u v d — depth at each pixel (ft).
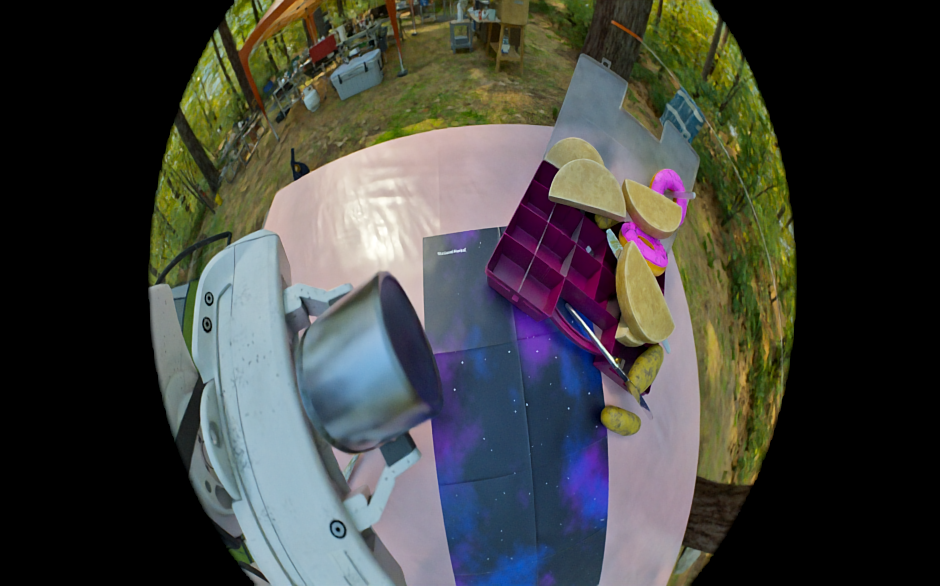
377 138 6.013
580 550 0.554
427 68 8.087
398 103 6.805
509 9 5.050
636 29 1.990
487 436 0.835
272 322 0.211
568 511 0.670
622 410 0.726
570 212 1.066
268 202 5.512
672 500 0.503
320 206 1.287
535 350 0.962
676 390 0.812
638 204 0.815
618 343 0.937
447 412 0.872
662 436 0.727
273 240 0.266
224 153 5.503
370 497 0.212
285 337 0.222
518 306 1.004
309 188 1.371
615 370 0.724
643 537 0.460
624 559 0.426
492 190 1.278
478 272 1.095
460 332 0.995
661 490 0.578
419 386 0.224
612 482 0.693
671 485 0.564
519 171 1.340
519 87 7.178
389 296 0.256
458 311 1.028
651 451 0.710
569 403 0.871
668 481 0.587
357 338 0.189
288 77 6.495
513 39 8.192
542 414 0.861
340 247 1.158
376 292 0.214
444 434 0.838
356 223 1.214
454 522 0.681
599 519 0.618
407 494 0.726
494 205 1.238
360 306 0.205
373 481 0.734
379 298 0.210
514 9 5.037
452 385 0.914
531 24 13.969
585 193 0.886
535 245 1.135
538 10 19.462
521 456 0.798
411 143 1.458
